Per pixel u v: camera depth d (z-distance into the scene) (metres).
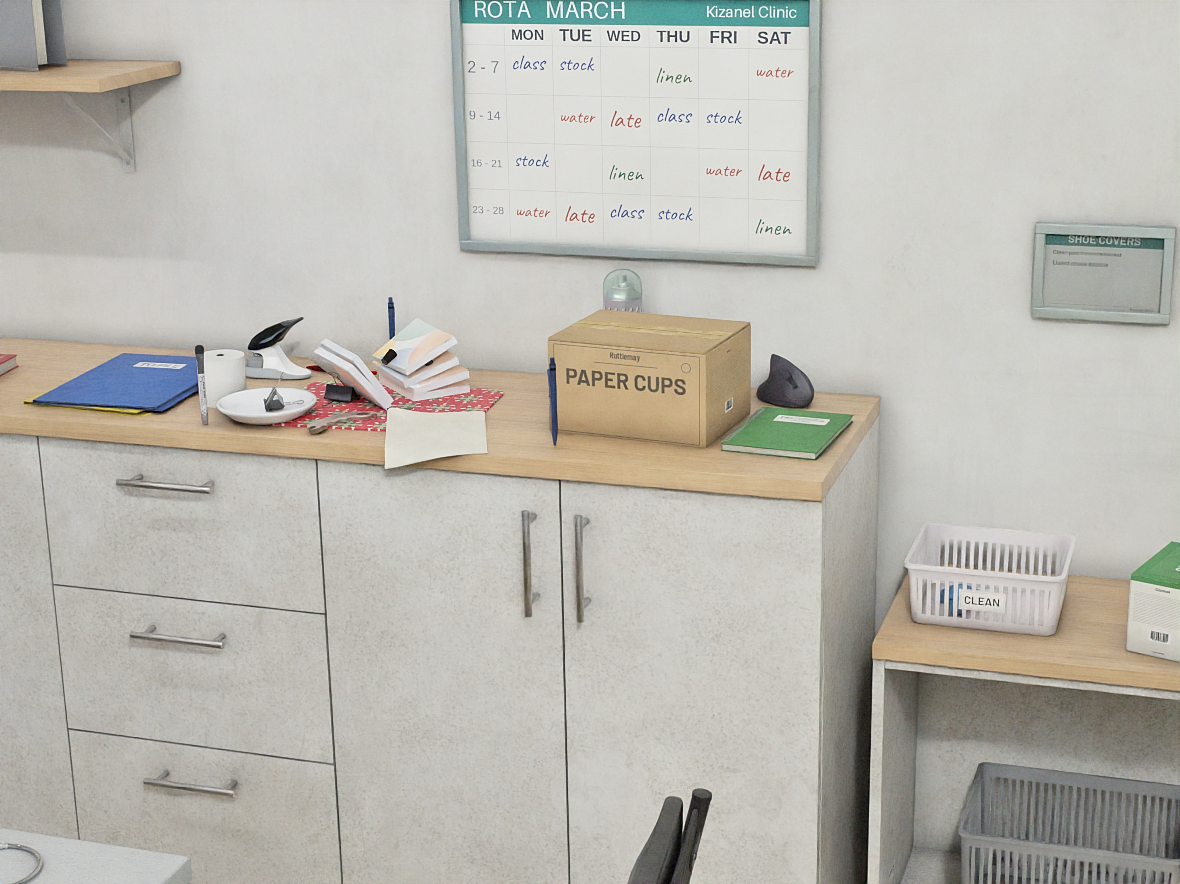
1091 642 2.993
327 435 3.125
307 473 3.133
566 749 3.134
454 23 3.325
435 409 3.241
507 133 3.361
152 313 3.687
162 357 3.565
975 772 3.402
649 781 3.096
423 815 3.246
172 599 3.281
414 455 3.030
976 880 3.316
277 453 3.126
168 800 3.401
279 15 3.440
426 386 3.287
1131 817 3.276
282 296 3.592
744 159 3.246
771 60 3.186
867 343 3.277
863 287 3.252
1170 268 3.074
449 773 3.207
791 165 3.224
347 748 3.256
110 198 3.646
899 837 3.307
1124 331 3.141
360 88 3.431
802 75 3.178
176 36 3.512
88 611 3.341
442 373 3.322
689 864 2.134
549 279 3.421
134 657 3.338
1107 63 3.035
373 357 3.390
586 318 3.194
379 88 3.420
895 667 3.017
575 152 3.333
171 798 3.398
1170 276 3.077
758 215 3.265
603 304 3.316
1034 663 2.935
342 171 3.485
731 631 2.980
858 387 3.303
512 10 3.298
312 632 3.213
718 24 3.197
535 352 3.468
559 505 3.012
